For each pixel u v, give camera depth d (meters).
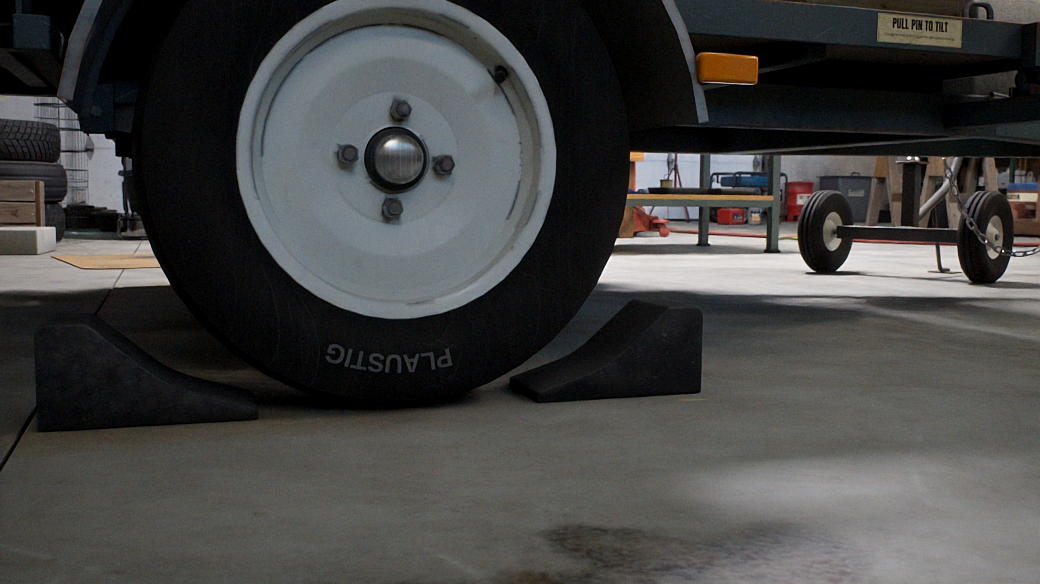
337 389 1.001
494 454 0.862
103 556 0.607
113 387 0.936
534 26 1.033
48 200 4.407
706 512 0.707
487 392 1.136
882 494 0.754
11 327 1.639
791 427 0.975
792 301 2.196
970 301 2.235
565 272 1.065
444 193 1.071
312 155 1.015
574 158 1.063
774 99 1.561
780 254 4.108
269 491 0.746
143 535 0.646
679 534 0.660
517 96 1.069
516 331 1.053
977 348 1.514
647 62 1.142
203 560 0.603
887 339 1.604
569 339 1.570
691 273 2.998
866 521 0.690
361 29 1.017
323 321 0.990
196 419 0.963
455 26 1.033
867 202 10.579
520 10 1.026
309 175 1.013
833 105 1.597
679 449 0.885
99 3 0.855
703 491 0.758
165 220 0.933
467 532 0.660
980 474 0.811
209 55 0.929
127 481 0.767
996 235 2.724
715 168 10.421
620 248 4.464
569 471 0.811
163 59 0.921
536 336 1.063
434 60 1.041
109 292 2.284
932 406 1.080
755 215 9.009
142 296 2.160
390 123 1.045
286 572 0.586
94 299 2.088
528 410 1.042
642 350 1.113
